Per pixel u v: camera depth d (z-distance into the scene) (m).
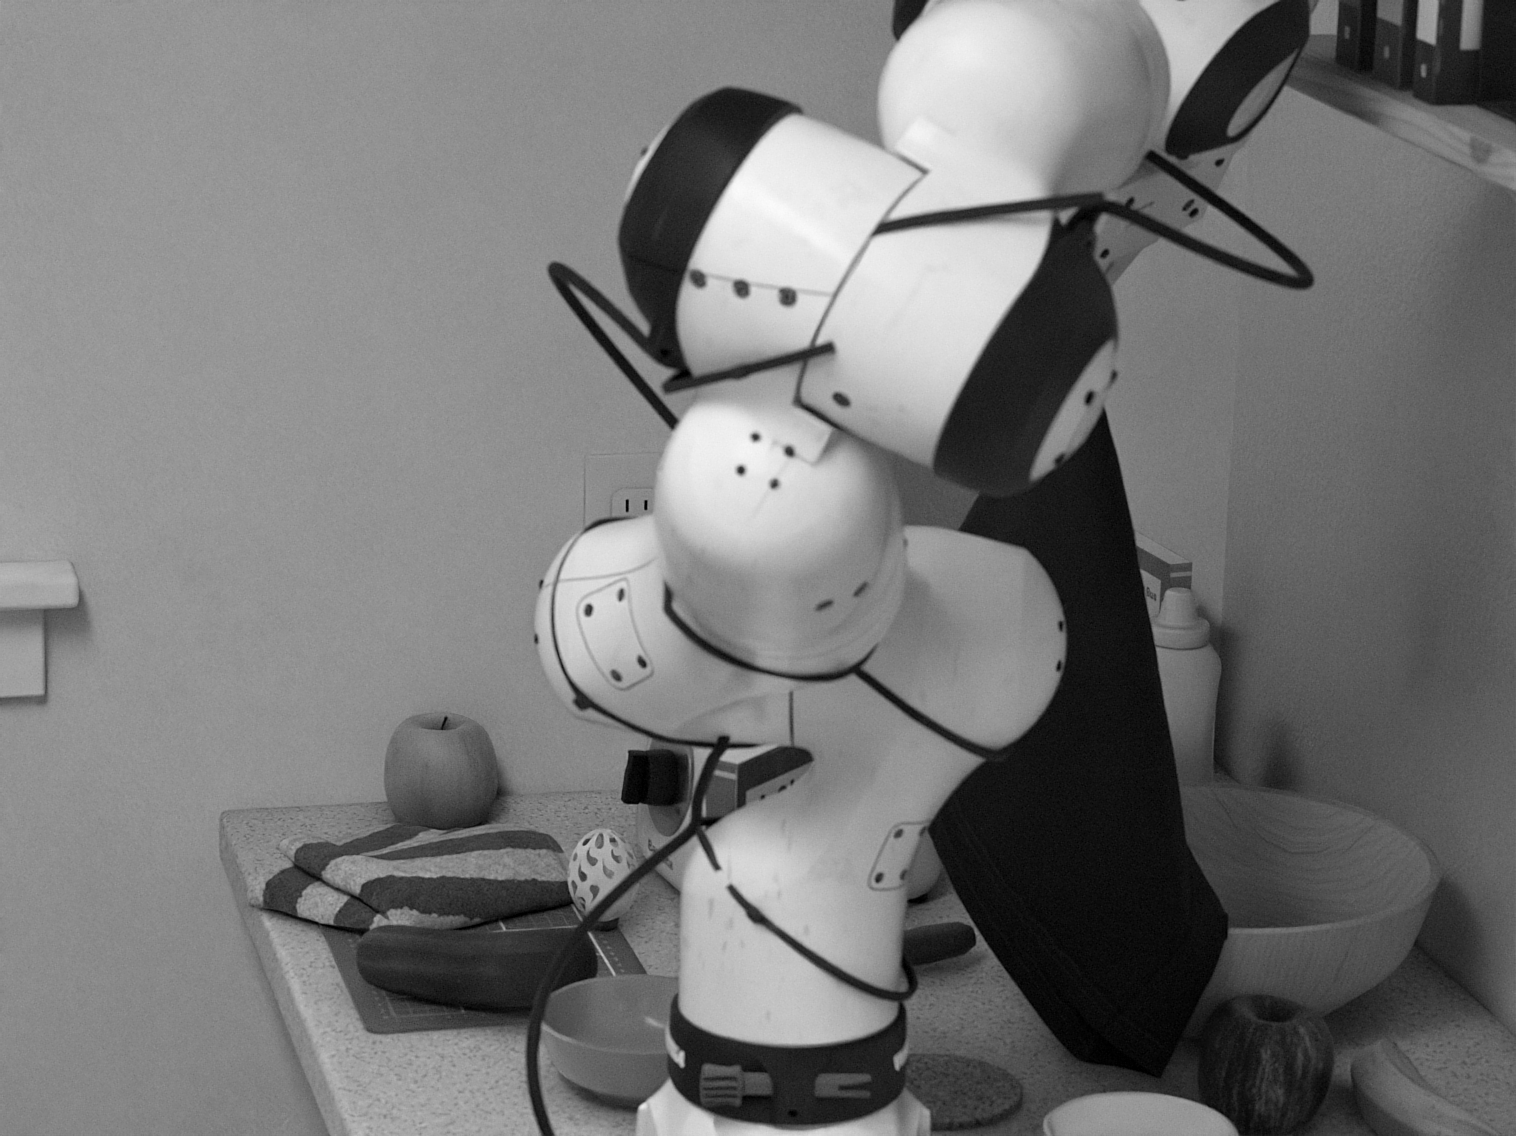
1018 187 1.853
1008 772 2.464
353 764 2.962
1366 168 2.800
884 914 2.158
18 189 2.803
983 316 1.807
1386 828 2.696
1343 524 2.863
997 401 1.804
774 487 1.858
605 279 2.915
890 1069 2.177
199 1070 2.994
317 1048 2.545
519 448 2.932
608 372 2.933
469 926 2.732
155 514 2.882
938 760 2.122
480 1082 2.497
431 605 2.946
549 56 2.865
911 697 2.102
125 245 2.830
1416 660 2.753
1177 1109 2.406
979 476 1.830
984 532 2.486
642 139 2.896
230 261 2.849
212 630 2.913
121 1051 2.976
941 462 1.831
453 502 2.931
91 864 2.935
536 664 2.976
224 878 2.961
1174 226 2.392
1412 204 2.730
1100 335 1.823
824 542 1.867
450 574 2.943
